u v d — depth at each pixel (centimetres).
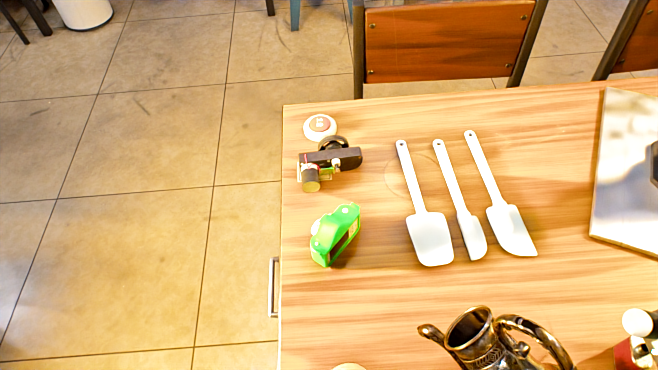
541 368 44.0
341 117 86.2
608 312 59.6
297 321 61.6
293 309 62.7
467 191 73.4
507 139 80.0
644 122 79.1
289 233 70.6
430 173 76.3
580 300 60.9
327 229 63.8
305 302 63.3
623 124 79.1
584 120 81.6
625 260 64.1
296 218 72.3
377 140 81.8
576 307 60.3
